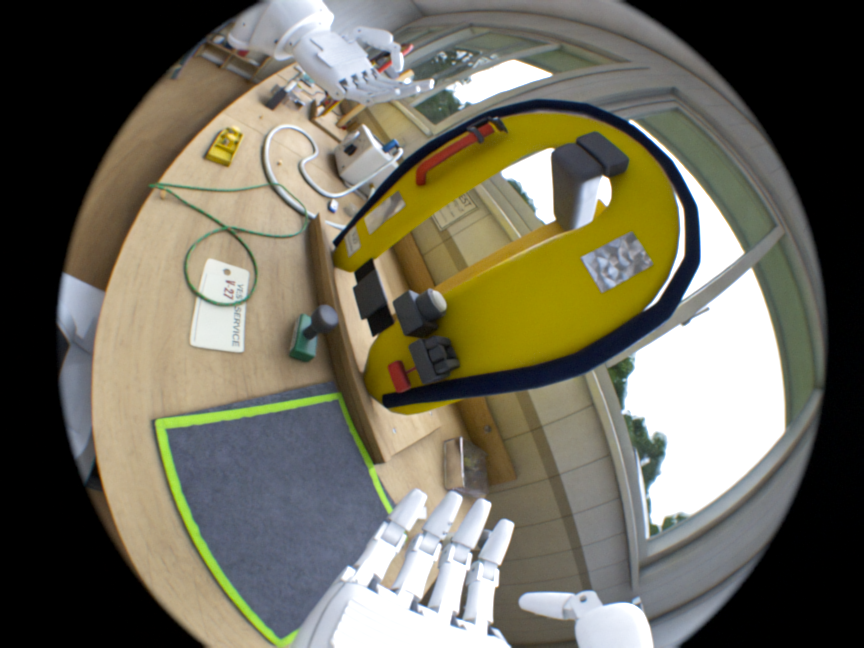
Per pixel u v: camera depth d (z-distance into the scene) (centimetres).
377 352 28.6
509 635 37.9
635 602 17.5
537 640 32.2
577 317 18.9
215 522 7.5
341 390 26.9
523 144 21.3
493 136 22.9
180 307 11.8
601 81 34.4
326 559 13.1
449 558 8.5
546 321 20.1
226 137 16.1
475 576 7.9
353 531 17.4
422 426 35.7
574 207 21.8
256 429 15.1
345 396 26.6
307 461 18.0
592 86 36.9
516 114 22.1
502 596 43.7
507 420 50.4
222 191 17.8
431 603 5.7
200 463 9.1
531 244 32.5
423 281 59.8
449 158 25.7
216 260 16.6
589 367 18.0
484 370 22.6
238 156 20.8
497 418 51.4
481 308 23.0
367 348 33.0
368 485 22.5
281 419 17.9
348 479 20.9
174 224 11.2
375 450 24.2
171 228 10.8
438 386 23.9
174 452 7.5
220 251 17.3
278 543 10.8
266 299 22.1
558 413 45.5
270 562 9.0
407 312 22.2
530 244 32.5
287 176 32.4
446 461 38.7
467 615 5.4
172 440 7.8
